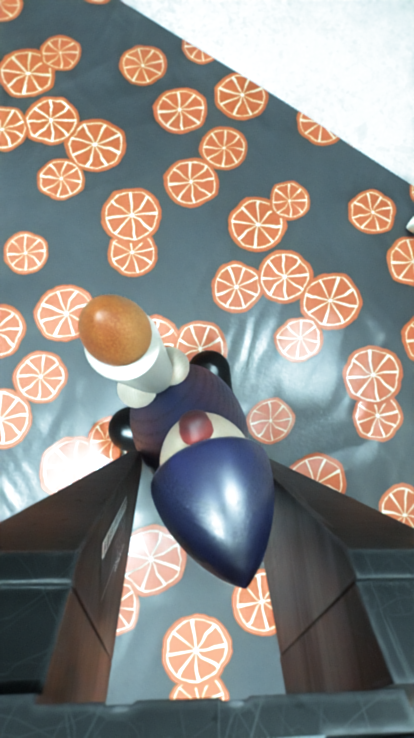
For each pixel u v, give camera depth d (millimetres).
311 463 225
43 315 228
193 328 232
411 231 243
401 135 260
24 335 226
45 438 218
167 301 234
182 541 79
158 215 241
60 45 254
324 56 265
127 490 110
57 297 230
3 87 247
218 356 219
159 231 240
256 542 75
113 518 87
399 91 265
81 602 60
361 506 85
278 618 100
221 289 237
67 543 60
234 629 210
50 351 225
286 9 269
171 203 243
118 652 205
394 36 271
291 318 237
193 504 76
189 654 207
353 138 258
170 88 254
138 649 206
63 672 52
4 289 229
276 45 264
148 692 203
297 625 84
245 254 241
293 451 225
